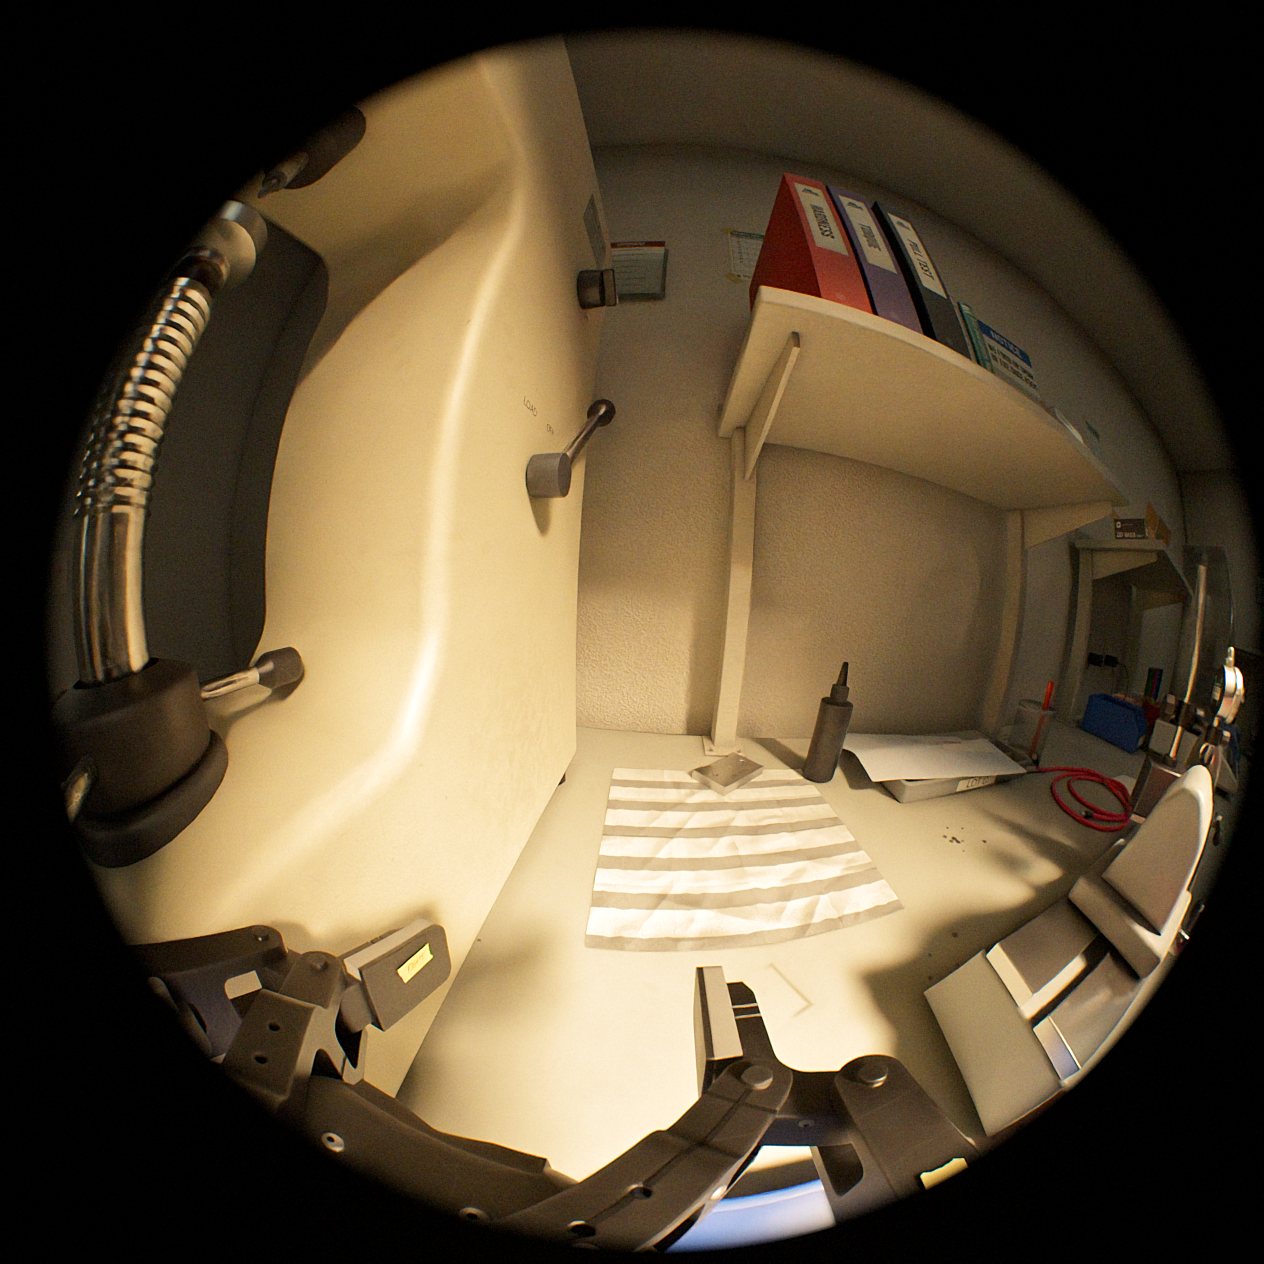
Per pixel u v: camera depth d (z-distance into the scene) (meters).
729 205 0.361
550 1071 0.075
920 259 0.142
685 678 0.545
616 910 0.204
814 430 0.377
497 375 0.143
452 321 0.109
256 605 0.579
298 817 0.060
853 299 0.170
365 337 0.109
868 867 0.231
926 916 0.159
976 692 0.523
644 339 0.453
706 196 0.356
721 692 0.469
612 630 0.538
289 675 0.110
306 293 0.380
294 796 0.065
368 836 0.083
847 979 0.128
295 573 0.135
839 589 0.509
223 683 0.071
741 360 0.256
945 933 0.136
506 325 0.133
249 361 0.346
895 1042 0.069
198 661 0.451
